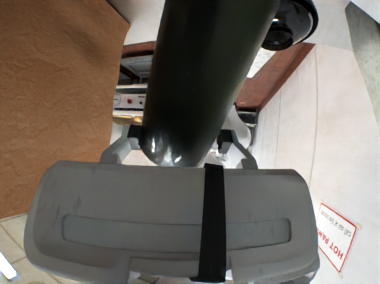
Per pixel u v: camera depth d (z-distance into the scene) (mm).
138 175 102
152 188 98
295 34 176
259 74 2309
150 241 81
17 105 133
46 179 89
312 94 1239
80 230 79
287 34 179
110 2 232
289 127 1838
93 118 254
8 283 944
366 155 577
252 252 79
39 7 129
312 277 80
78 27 194
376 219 444
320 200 951
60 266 57
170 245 81
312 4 133
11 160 135
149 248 79
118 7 248
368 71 134
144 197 94
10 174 133
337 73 838
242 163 124
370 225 469
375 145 521
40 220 72
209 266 63
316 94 1158
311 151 1213
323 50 992
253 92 3194
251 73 738
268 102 3196
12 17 103
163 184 100
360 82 621
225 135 143
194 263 64
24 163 151
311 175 1159
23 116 142
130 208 89
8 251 1341
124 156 138
